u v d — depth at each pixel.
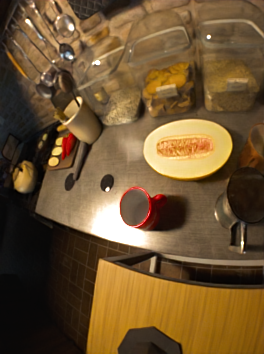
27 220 2.284
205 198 0.312
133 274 0.360
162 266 1.060
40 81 0.578
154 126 0.461
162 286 0.315
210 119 0.374
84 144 0.545
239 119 0.328
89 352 0.302
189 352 0.212
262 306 0.178
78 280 1.344
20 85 0.620
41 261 1.719
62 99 0.641
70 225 0.477
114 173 0.466
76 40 0.423
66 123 0.460
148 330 0.273
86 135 0.531
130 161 0.453
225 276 0.804
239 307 0.208
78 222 0.464
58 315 1.269
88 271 1.335
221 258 0.248
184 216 0.321
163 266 1.056
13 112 0.851
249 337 0.161
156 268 1.074
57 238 1.713
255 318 0.175
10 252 2.318
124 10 0.320
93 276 1.290
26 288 1.691
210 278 0.854
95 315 0.353
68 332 1.130
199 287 0.275
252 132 0.229
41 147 0.763
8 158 1.101
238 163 0.290
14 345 0.582
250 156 0.222
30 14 0.292
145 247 0.337
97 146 0.557
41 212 0.598
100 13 0.332
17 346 0.593
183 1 0.259
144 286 0.335
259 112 0.300
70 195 0.532
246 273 0.729
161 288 0.314
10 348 0.527
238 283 0.733
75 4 0.254
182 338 0.236
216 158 0.263
